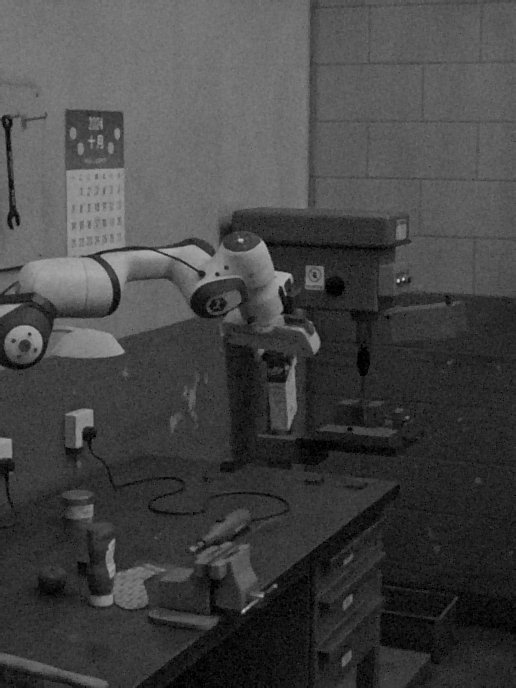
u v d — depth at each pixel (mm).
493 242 4710
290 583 2876
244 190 4416
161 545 3006
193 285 2531
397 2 4727
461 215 4741
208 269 2531
